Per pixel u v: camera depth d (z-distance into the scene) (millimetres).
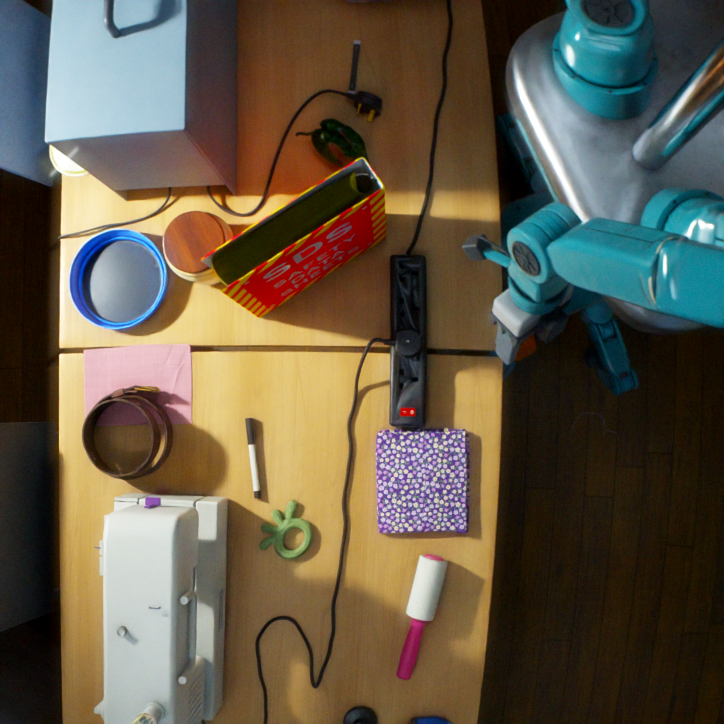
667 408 1749
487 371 1215
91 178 1373
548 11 1690
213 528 1293
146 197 1348
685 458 1747
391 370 1233
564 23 812
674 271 536
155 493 1407
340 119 1231
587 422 1821
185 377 1366
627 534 1818
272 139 1270
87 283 1396
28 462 1465
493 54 1760
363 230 1103
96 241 1366
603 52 771
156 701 1142
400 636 1308
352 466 1300
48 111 1016
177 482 1393
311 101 1241
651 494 1787
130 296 1373
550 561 1889
